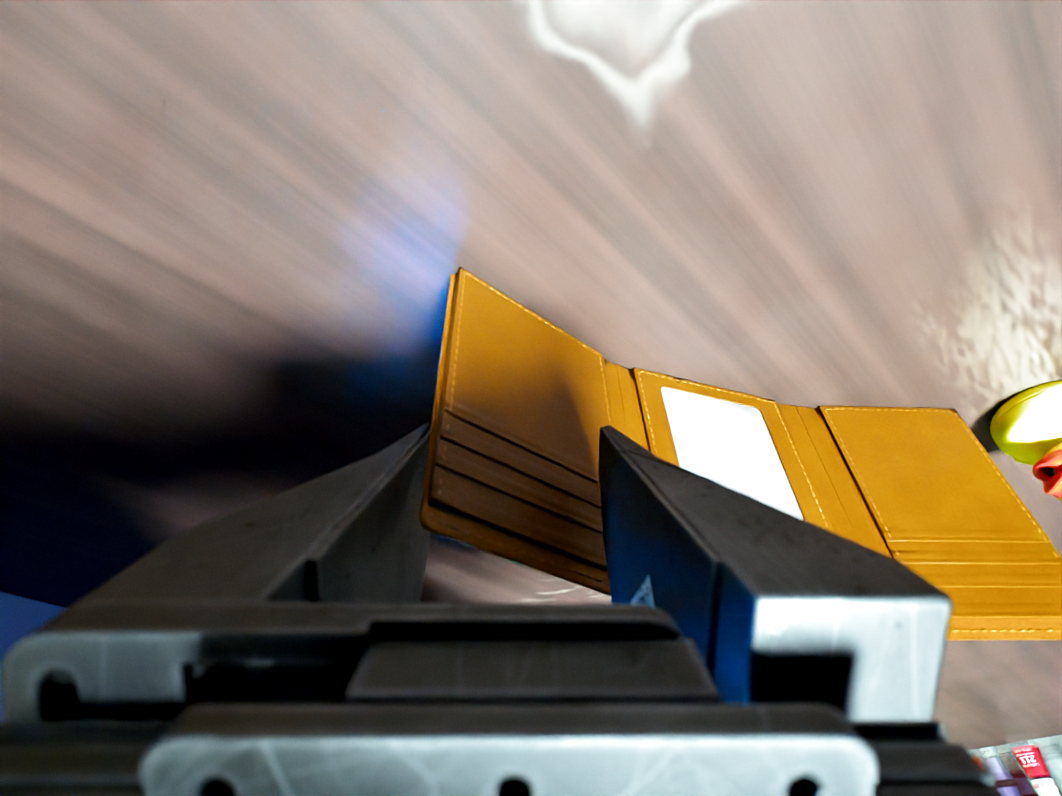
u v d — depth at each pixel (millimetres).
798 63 121
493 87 123
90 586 288
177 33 115
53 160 133
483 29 115
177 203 141
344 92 123
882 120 130
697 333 175
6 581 282
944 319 174
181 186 138
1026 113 130
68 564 271
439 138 131
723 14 114
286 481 227
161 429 202
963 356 185
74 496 231
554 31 116
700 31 117
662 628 52
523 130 130
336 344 175
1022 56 121
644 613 53
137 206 141
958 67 123
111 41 115
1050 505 253
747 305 168
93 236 147
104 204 141
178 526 249
